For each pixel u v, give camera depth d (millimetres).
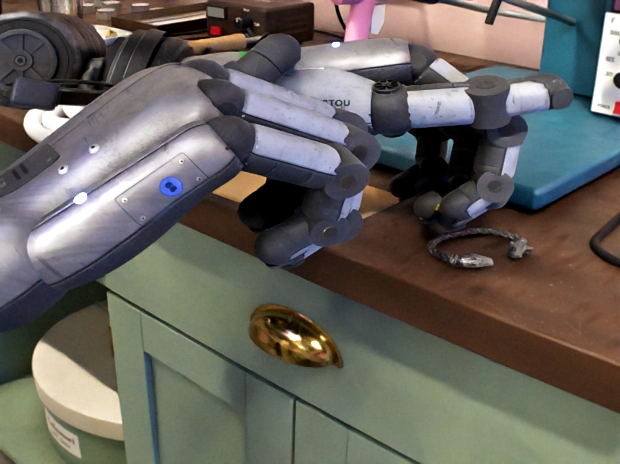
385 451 655
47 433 1466
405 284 549
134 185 365
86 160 386
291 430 739
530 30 1110
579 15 861
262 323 689
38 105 470
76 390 1340
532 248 579
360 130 440
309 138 422
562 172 669
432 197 616
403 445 637
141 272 840
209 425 855
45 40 565
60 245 363
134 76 455
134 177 366
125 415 973
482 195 554
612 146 732
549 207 663
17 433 1463
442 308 532
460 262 560
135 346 899
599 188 702
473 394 569
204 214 687
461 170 618
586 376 467
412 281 547
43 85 470
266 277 696
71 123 442
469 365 564
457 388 578
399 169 725
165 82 413
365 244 600
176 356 843
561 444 526
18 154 961
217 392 808
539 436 537
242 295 728
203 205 684
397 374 618
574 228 624
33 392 1587
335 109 476
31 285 365
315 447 720
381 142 741
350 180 407
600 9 842
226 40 1052
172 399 894
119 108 414
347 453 691
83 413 1280
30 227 371
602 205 666
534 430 539
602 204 668
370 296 576
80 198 370
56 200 379
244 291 724
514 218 643
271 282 693
